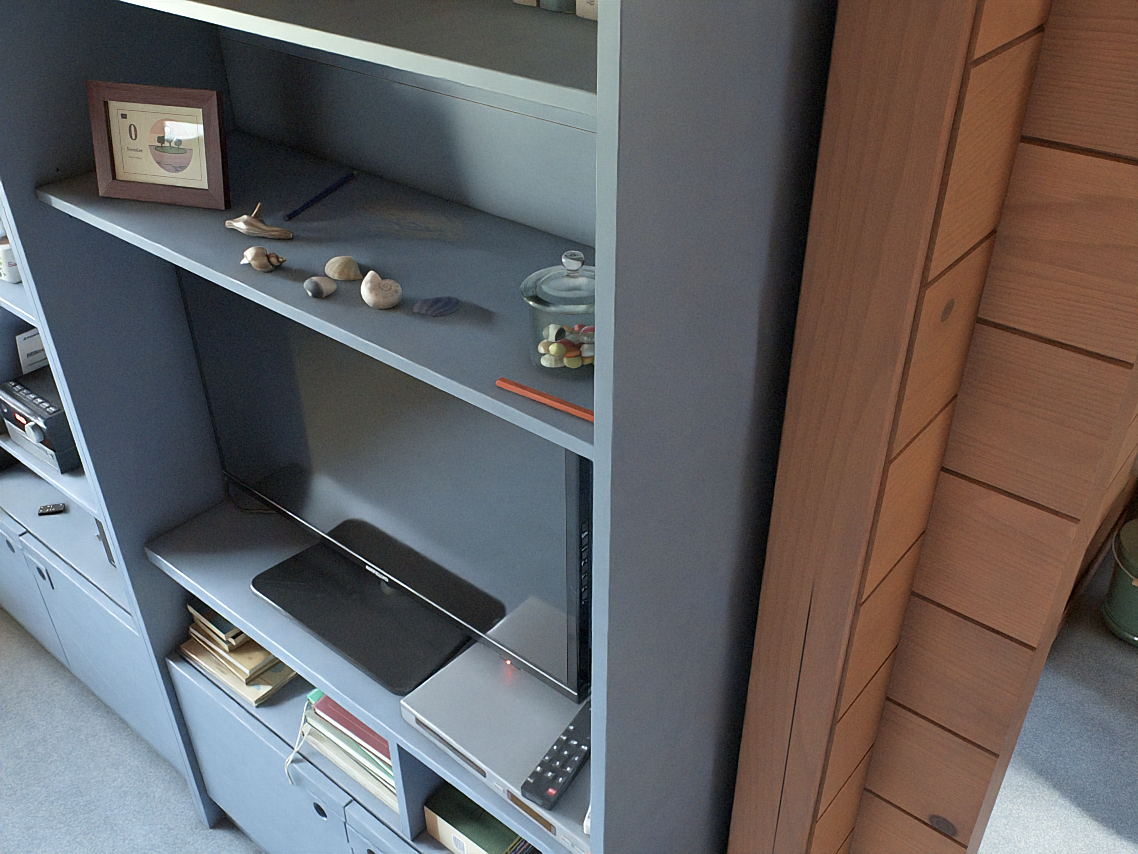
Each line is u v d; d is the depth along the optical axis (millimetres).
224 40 1472
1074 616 2547
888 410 891
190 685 1779
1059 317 927
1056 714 2293
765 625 1107
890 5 740
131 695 2059
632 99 648
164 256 1198
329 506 1537
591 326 944
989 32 738
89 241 1435
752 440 985
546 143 1164
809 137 854
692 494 924
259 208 1214
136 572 1697
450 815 1464
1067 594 1148
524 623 1330
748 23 720
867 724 1243
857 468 938
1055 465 992
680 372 825
